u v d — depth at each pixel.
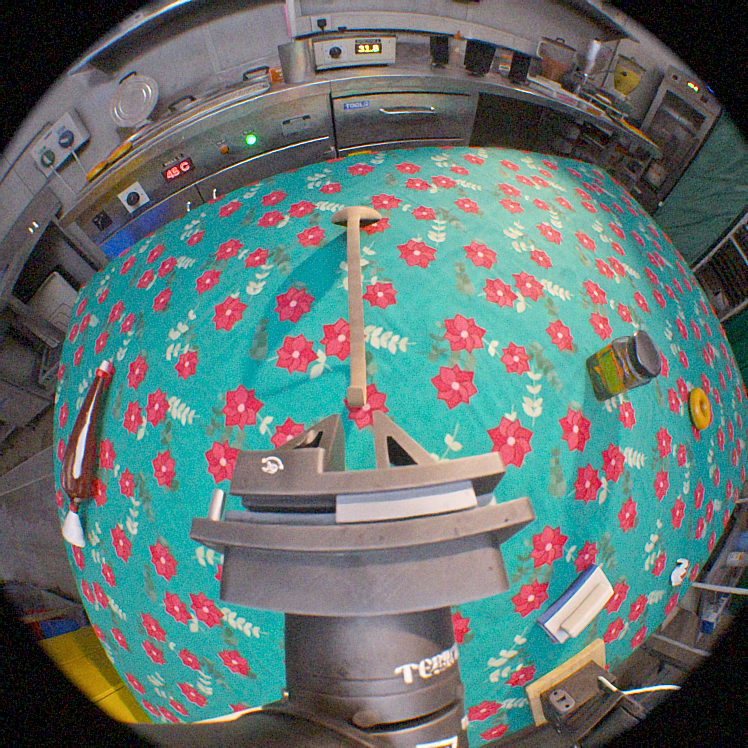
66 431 0.288
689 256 1.053
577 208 0.467
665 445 0.272
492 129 1.174
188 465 0.283
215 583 0.229
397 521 0.070
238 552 0.060
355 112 0.525
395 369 0.325
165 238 0.443
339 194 0.451
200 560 0.239
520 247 0.401
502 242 0.403
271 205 0.449
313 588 0.054
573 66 0.573
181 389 0.319
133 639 0.160
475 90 0.472
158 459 0.283
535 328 0.344
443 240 0.401
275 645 0.201
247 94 0.368
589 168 0.589
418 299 0.359
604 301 0.366
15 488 0.699
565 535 0.246
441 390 0.315
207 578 0.231
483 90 0.471
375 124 0.580
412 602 0.050
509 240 0.406
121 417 0.303
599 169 0.604
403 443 0.113
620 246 0.428
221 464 0.285
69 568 0.610
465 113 0.578
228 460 0.287
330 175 0.481
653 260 0.426
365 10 0.395
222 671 0.170
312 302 0.360
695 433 0.271
